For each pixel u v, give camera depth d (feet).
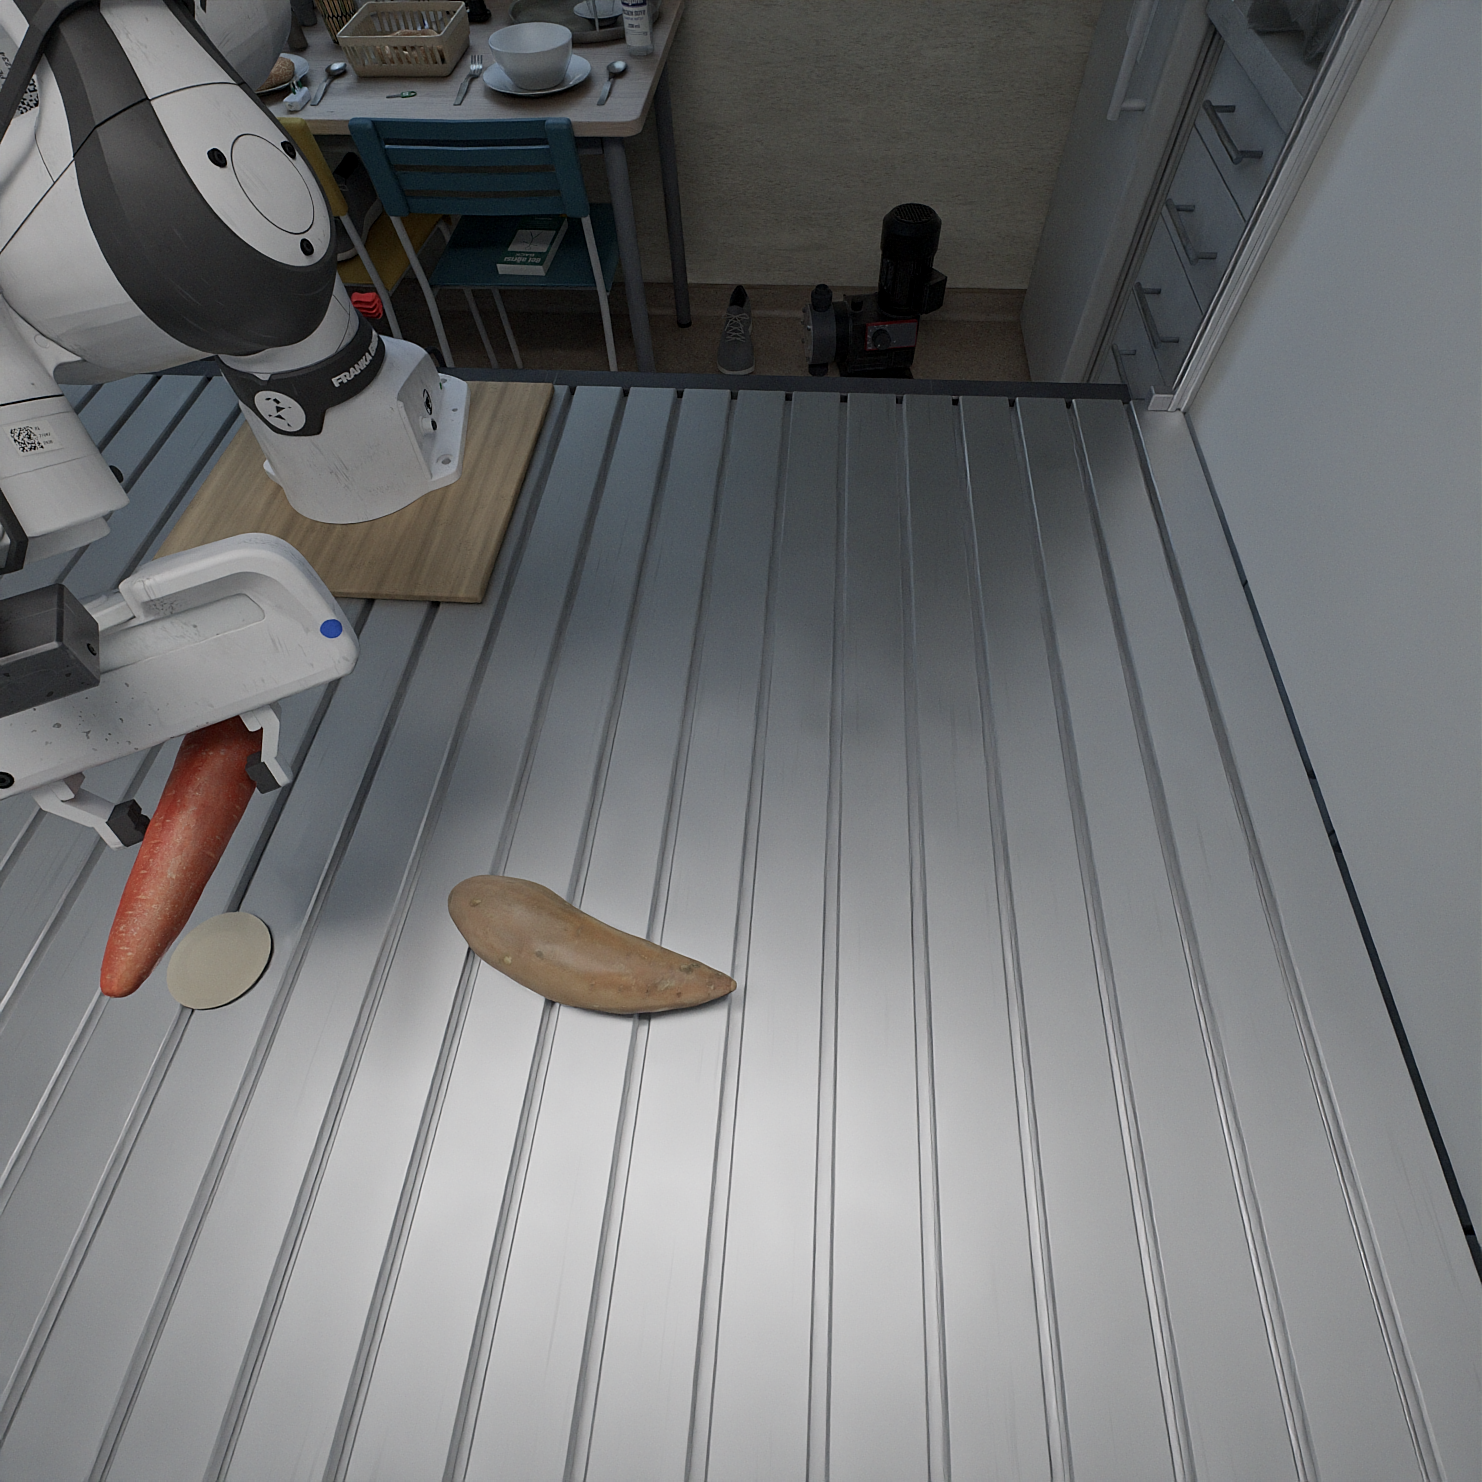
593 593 2.263
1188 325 4.513
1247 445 2.271
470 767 1.960
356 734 2.019
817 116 6.464
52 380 1.074
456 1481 1.280
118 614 1.133
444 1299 1.379
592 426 2.672
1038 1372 1.308
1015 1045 1.621
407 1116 1.537
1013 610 2.197
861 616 2.197
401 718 2.043
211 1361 1.339
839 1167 1.475
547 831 1.861
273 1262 1.413
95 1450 1.281
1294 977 1.655
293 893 1.790
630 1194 1.458
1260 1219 1.419
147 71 0.928
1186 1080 1.543
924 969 1.708
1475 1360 1.305
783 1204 1.445
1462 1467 1.235
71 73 0.893
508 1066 1.582
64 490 1.041
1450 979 1.477
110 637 1.157
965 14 5.867
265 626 1.231
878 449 2.578
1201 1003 1.658
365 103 4.840
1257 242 2.210
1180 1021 1.602
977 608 2.255
